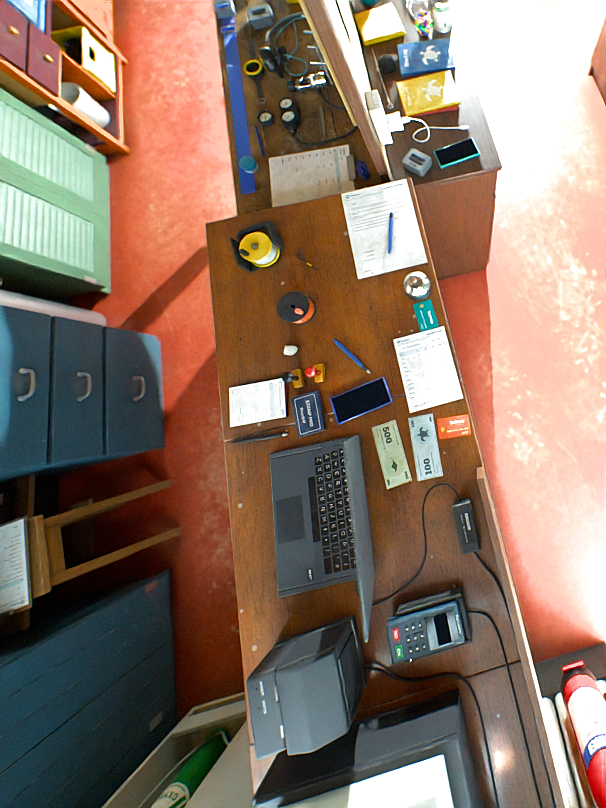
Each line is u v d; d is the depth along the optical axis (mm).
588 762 939
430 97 1123
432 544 746
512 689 683
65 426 1266
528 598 1543
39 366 1234
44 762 1007
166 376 1775
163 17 2349
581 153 2093
